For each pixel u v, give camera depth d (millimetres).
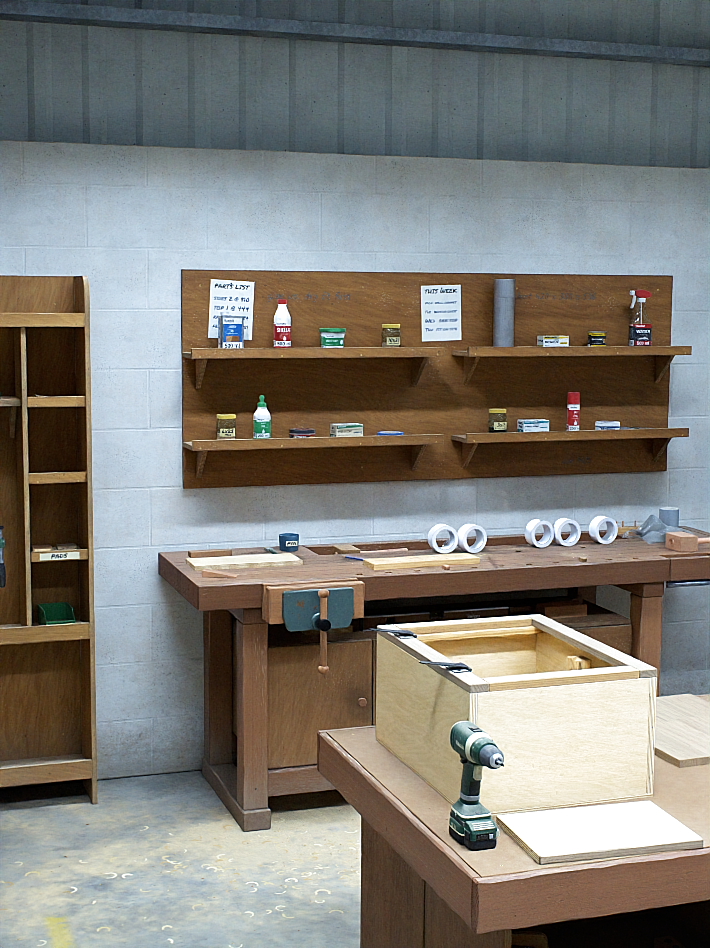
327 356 5503
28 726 5466
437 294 5795
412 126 5908
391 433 5673
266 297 5570
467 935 3151
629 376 6118
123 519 5513
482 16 5944
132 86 5528
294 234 5599
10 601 5389
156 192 5410
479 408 5912
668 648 6362
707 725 3819
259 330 5576
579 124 6133
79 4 5430
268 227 5563
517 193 5880
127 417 5473
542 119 6089
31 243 5285
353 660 5194
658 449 6153
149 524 5548
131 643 5579
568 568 5342
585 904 2923
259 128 5701
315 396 5680
